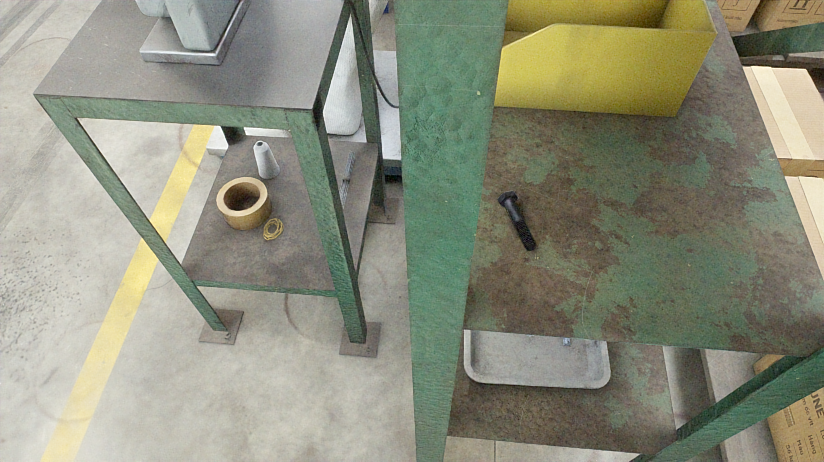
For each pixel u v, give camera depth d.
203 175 1.534
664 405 0.707
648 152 0.519
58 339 1.252
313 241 1.101
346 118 1.407
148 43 0.692
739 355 1.063
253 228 1.121
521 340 0.759
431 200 0.280
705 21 0.482
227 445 1.114
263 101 0.653
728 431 0.553
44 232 1.427
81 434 1.128
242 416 1.148
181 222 1.441
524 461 1.091
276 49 0.710
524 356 0.746
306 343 1.241
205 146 1.598
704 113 0.549
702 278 0.439
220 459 1.099
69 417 1.149
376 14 1.279
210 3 0.650
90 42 0.725
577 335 0.412
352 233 1.111
